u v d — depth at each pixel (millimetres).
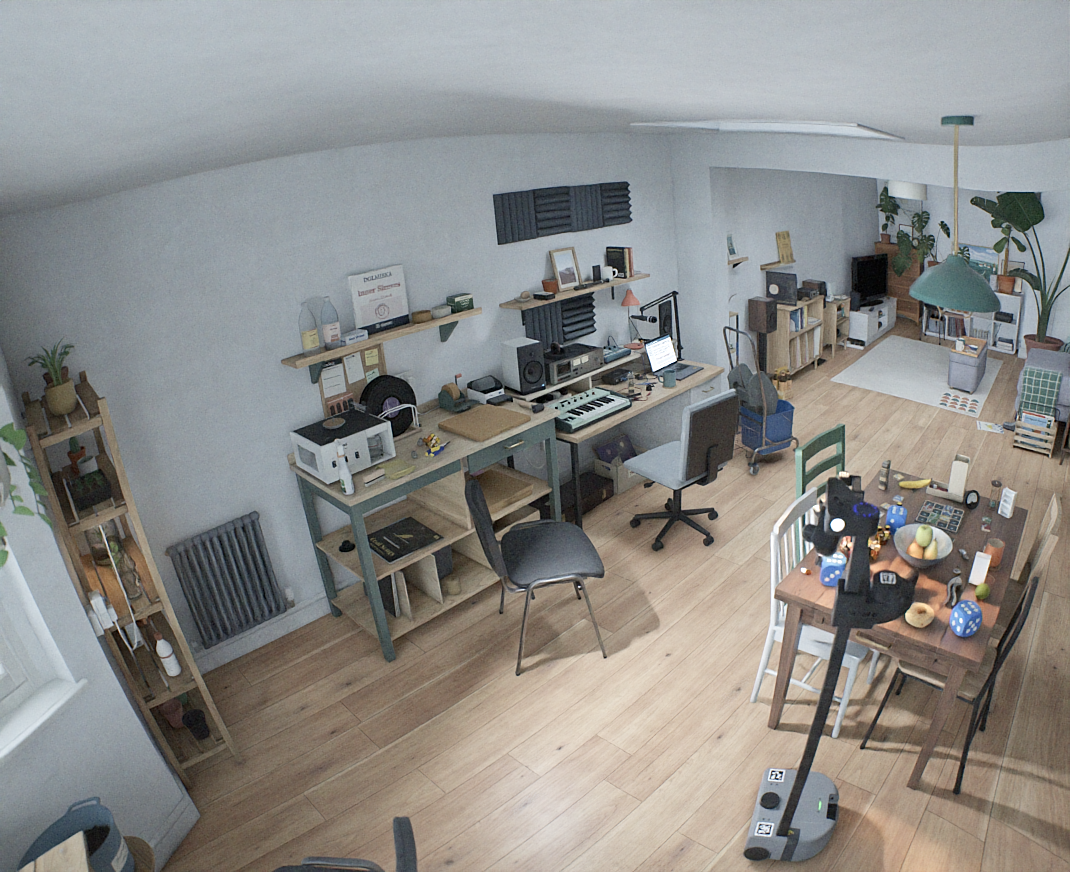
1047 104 1515
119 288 2469
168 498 2850
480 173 3665
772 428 4638
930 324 7749
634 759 2500
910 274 8073
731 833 2061
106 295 2432
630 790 2347
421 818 2288
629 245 4676
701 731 2591
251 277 2914
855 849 1863
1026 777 1991
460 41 896
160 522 2839
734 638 3122
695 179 4706
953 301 1822
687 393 4377
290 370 3173
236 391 2996
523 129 3459
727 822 2114
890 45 822
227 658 3197
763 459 4899
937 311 7312
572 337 4421
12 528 1561
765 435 4638
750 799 2196
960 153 3147
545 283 4051
